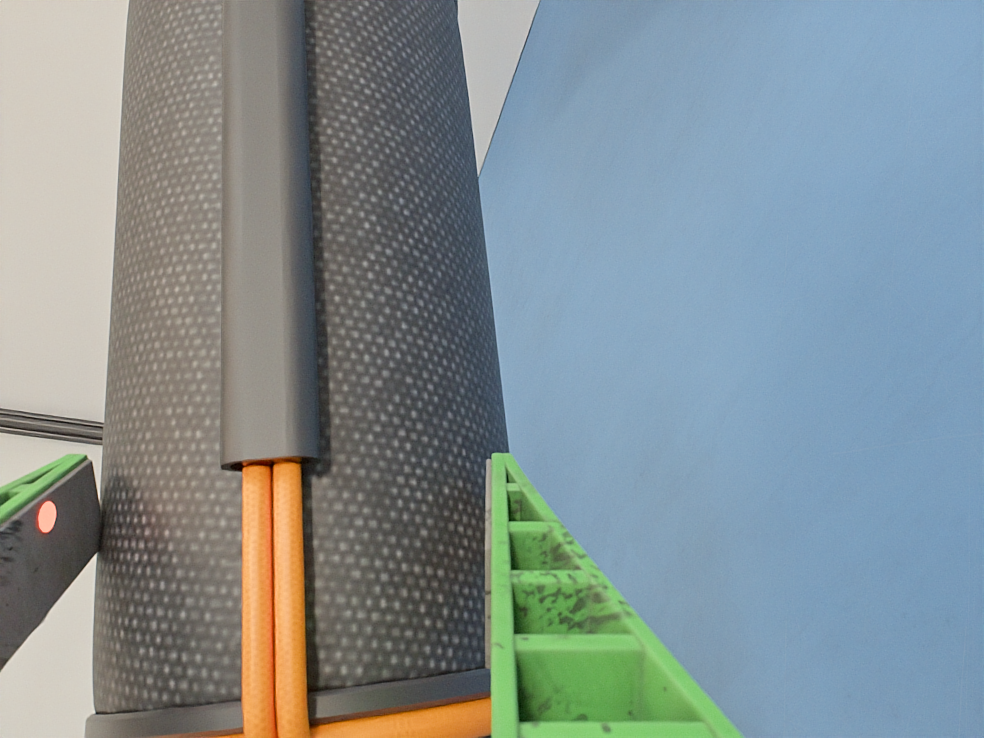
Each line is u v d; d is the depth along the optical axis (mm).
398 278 165
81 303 841
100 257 821
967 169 304
